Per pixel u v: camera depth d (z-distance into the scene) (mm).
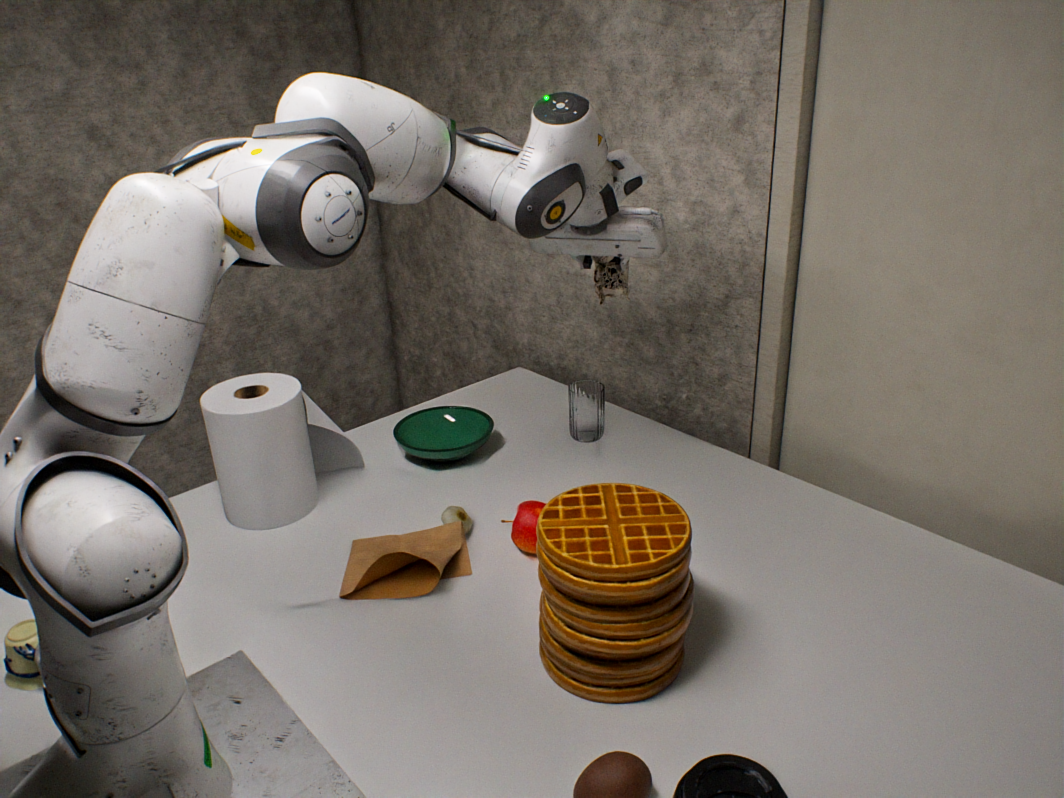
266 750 881
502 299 1878
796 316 1360
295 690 977
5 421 1700
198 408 1977
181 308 660
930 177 1134
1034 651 980
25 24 1528
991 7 1015
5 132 1556
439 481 1406
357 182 710
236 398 1253
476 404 1680
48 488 635
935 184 1131
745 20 1229
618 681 929
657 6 1334
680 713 920
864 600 1079
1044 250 1056
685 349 1518
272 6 1824
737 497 1320
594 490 1008
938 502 1274
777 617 1057
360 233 726
